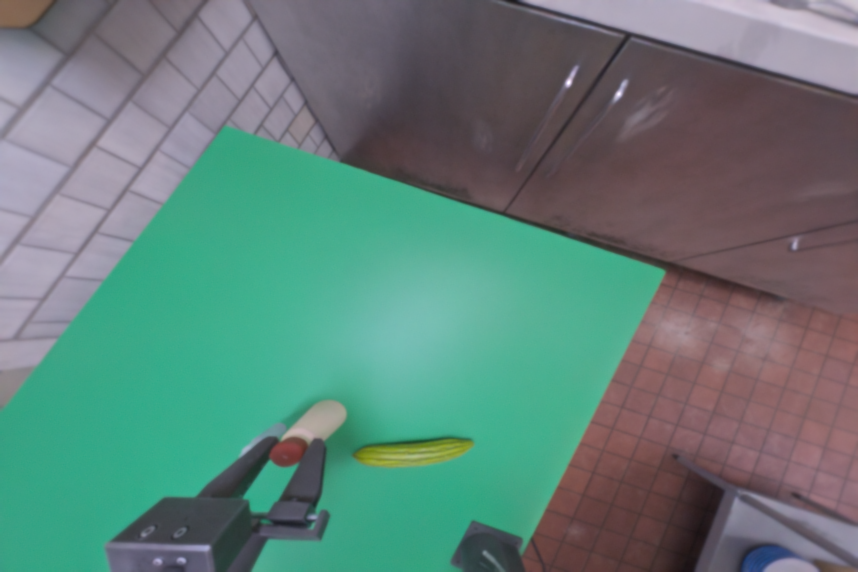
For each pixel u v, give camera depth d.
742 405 1.143
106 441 0.358
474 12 0.416
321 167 0.410
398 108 0.673
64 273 0.498
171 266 0.389
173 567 0.137
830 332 1.185
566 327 0.384
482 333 0.381
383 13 0.459
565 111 0.536
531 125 0.597
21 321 0.478
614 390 1.145
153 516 0.151
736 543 0.848
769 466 1.113
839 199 0.540
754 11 0.319
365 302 0.385
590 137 0.579
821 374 1.162
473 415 0.367
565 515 1.082
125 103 0.458
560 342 0.381
